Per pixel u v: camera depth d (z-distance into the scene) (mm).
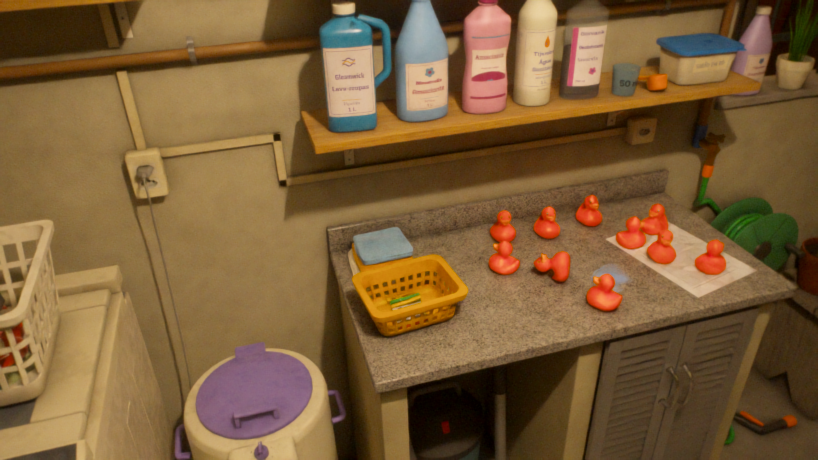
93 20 1256
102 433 1092
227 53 1325
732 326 1511
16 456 982
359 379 1635
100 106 1341
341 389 1952
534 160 1722
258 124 1457
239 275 1645
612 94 1452
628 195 1854
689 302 1436
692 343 1489
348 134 1299
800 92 1850
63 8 1232
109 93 1333
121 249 1517
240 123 1444
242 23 1337
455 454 1752
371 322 1412
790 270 2219
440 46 1278
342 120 1289
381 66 1469
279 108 1452
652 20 1607
